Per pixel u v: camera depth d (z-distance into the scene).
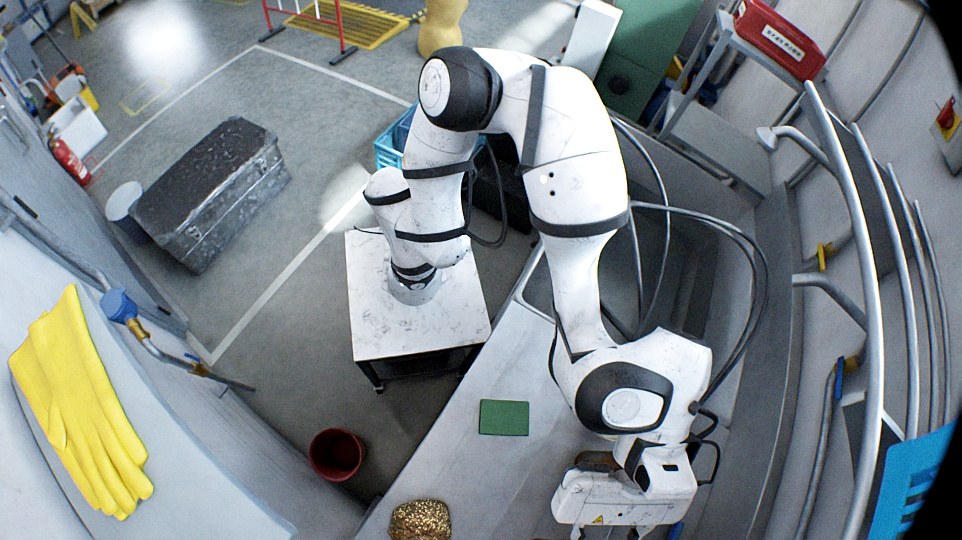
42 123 2.382
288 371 1.465
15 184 0.636
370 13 2.992
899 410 0.204
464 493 0.574
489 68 0.346
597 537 0.522
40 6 3.703
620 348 0.358
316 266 1.727
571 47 1.364
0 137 0.689
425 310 0.956
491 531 0.537
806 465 0.372
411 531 0.507
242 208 1.746
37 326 0.303
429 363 1.306
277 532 0.250
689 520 0.519
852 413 0.132
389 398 1.435
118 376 0.304
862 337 0.374
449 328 0.934
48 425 0.247
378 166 1.879
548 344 0.724
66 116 2.053
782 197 0.813
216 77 2.545
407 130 1.721
